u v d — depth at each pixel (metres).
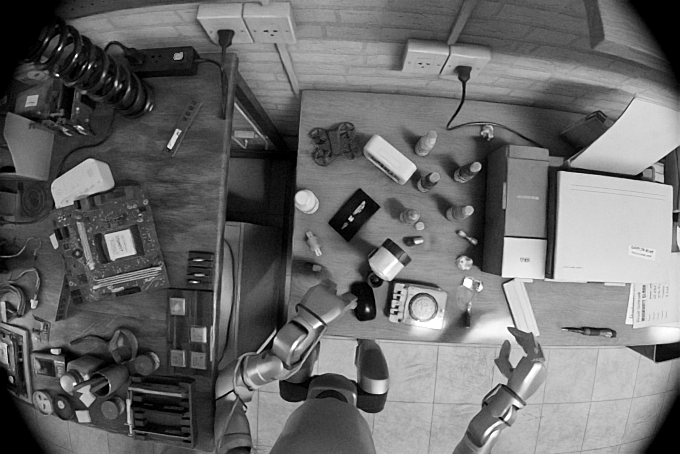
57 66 0.677
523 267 0.703
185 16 0.564
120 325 0.669
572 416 1.564
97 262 0.644
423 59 0.634
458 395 1.580
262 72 0.787
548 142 0.831
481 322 0.831
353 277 0.839
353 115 0.843
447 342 0.833
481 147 0.835
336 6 0.534
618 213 0.665
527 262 0.702
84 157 0.675
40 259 0.676
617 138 0.604
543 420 1.568
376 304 0.837
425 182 0.755
